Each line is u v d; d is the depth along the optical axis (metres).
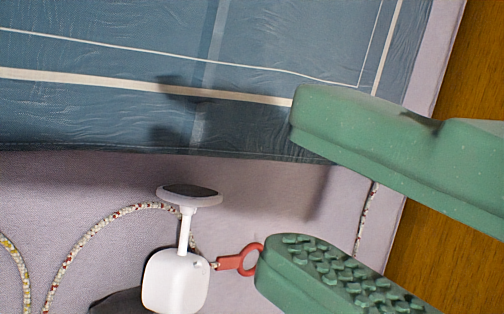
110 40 0.508
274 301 0.126
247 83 0.616
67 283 0.559
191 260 0.575
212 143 0.611
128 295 0.587
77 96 0.506
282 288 0.123
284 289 0.123
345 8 0.670
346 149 0.111
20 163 0.495
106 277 0.583
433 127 0.100
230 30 0.582
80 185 0.535
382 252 0.876
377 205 0.831
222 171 0.632
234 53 0.594
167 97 0.562
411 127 0.101
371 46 0.717
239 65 0.602
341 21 0.672
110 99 0.526
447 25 0.799
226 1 0.569
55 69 0.487
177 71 0.559
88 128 0.521
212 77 0.586
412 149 0.099
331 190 0.758
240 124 0.627
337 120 0.112
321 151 0.116
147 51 0.533
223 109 0.606
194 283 0.576
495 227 0.089
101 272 0.578
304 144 0.119
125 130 0.544
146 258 0.606
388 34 0.729
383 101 0.118
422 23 0.762
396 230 0.890
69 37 0.486
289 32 0.630
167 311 0.565
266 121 0.649
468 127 0.092
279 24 0.618
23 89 0.476
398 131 0.102
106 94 0.522
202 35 0.564
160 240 0.609
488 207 0.089
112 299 0.576
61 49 0.485
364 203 0.810
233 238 0.674
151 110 0.555
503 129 0.095
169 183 0.594
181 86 0.567
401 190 0.102
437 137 0.096
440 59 0.814
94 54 0.504
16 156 0.491
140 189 0.575
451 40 0.827
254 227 0.689
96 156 0.536
